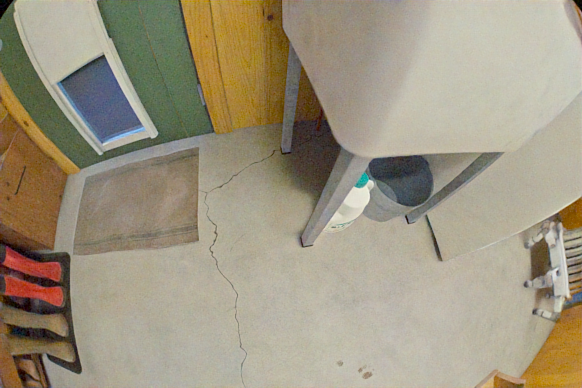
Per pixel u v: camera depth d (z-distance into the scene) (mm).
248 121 911
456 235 628
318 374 557
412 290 689
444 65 116
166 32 427
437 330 620
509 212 394
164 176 810
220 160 861
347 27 143
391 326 633
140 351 521
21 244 436
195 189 792
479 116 182
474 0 53
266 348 588
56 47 221
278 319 632
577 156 143
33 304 441
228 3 413
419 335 615
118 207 736
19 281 306
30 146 427
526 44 65
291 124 736
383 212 688
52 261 576
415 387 521
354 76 165
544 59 67
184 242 704
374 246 753
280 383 537
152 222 725
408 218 793
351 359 582
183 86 640
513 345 540
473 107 166
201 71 604
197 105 741
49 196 593
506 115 177
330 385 539
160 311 599
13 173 323
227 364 552
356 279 701
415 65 120
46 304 474
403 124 191
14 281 271
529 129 213
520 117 179
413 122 189
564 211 868
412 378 540
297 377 550
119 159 839
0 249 243
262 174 845
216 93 711
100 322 531
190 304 624
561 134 180
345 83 186
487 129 211
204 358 551
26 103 286
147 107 662
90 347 469
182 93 666
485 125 201
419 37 97
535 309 583
